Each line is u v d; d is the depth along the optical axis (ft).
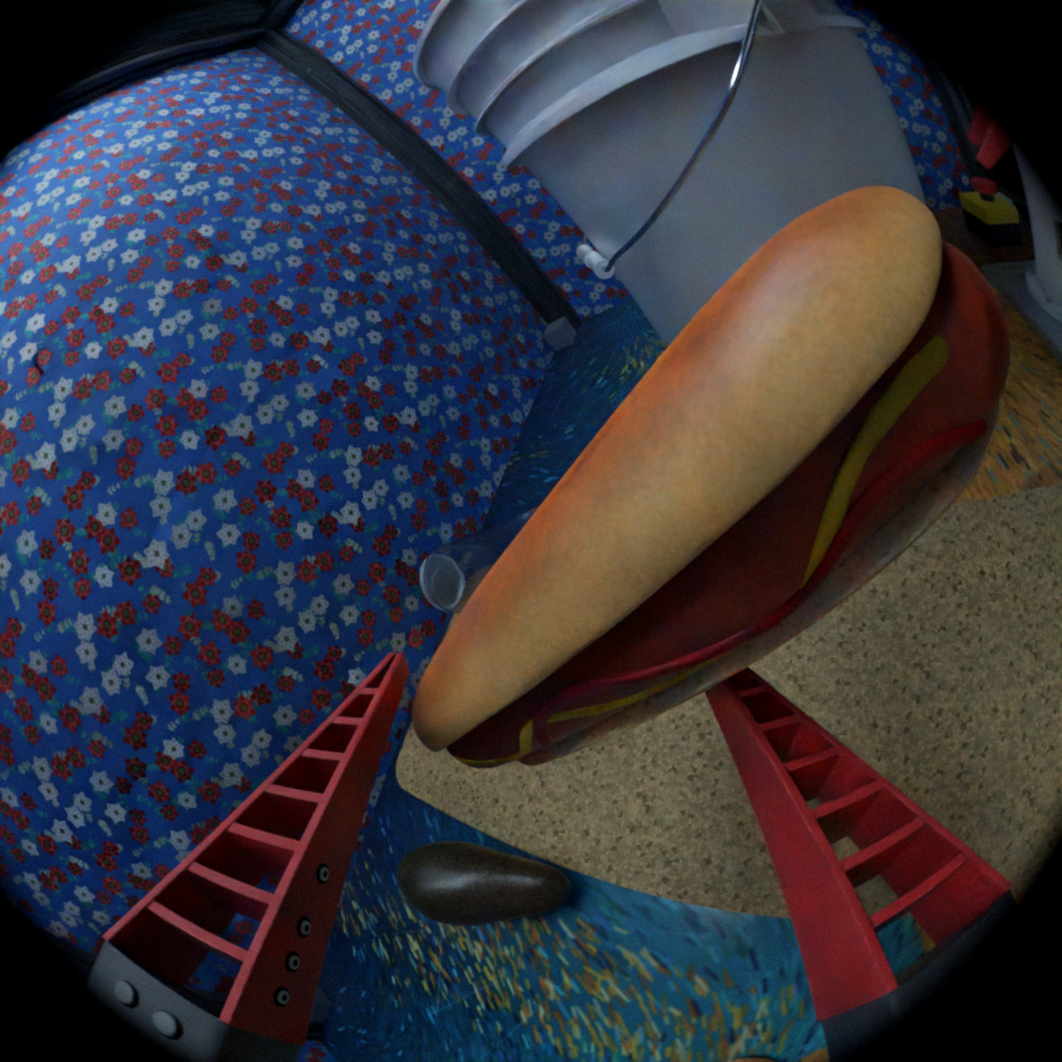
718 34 0.211
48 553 0.546
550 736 0.256
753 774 0.184
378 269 1.390
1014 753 0.225
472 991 0.531
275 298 1.075
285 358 1.101
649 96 0.359
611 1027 0.351
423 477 1.447
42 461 0.540
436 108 1.313
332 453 1.200
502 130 0.581
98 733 0.561
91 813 0.461
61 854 0.323
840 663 0.579
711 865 0.510
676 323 0.819
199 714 0.787
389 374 1.389
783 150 0.350
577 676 0.210
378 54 1.024
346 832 0.179
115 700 0.624
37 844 0.272
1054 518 0.304
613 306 2.099
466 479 1.594
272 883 0.766
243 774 0.829
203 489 0.895
